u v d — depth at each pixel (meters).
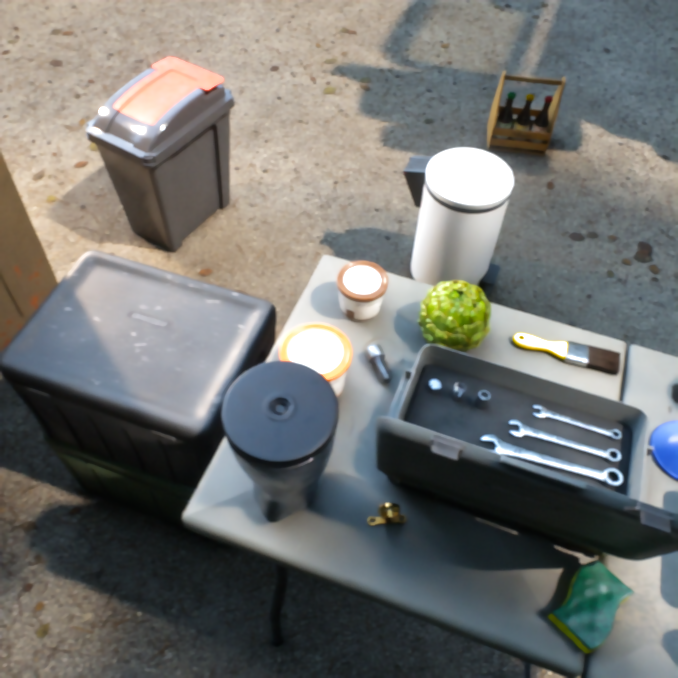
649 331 2.214
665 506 1.031
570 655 0.896
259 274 2.312
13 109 2.841
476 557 0.973
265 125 2.830
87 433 1.457
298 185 2.601
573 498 0.723
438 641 1.607
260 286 2.279
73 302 1.438
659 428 1.105
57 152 2.677
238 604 1.645
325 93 2.987
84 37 3.206
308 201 2.548
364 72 3.100
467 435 1.061
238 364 1.349
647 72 3.175
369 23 3.374
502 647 0.910
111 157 2.100
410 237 2.447
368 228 2.467
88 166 2.631
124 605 1.635
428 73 3.113
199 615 1.626
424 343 1.207
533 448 1.051
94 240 2.386
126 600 1.642
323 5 3.470
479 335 1.143
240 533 0.983
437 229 2.052
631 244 2.460
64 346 1.367
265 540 0.978
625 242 2.467
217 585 1.671
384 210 2.531
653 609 0.936
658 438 1.087
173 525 1.761
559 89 2.618
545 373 1.176
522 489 0.781
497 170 2.009
